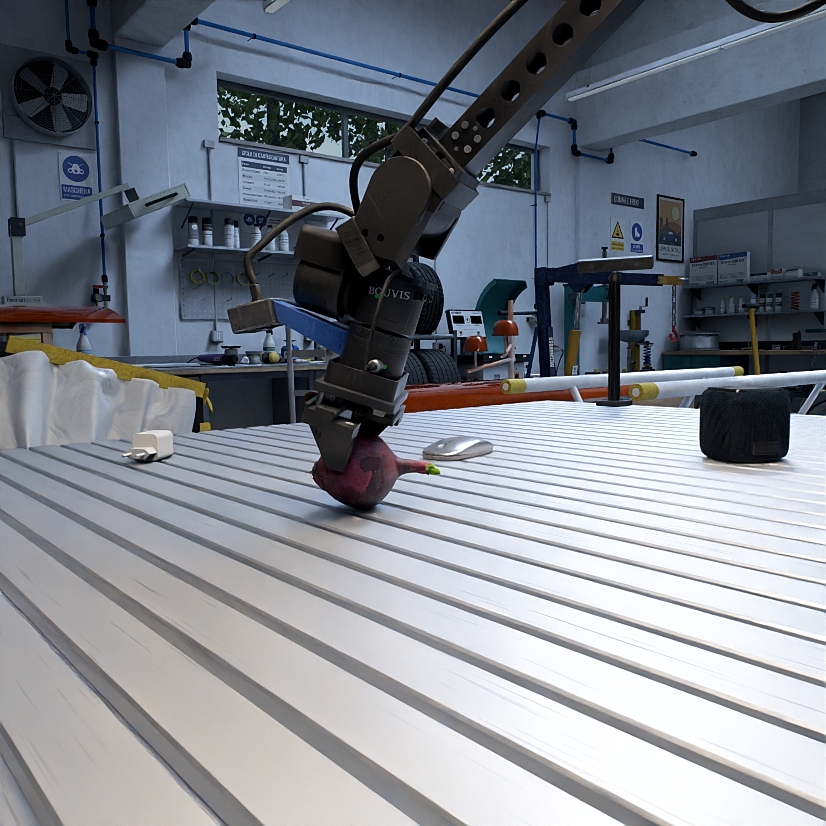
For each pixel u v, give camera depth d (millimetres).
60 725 292
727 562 499
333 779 253
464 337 6480
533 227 7349
